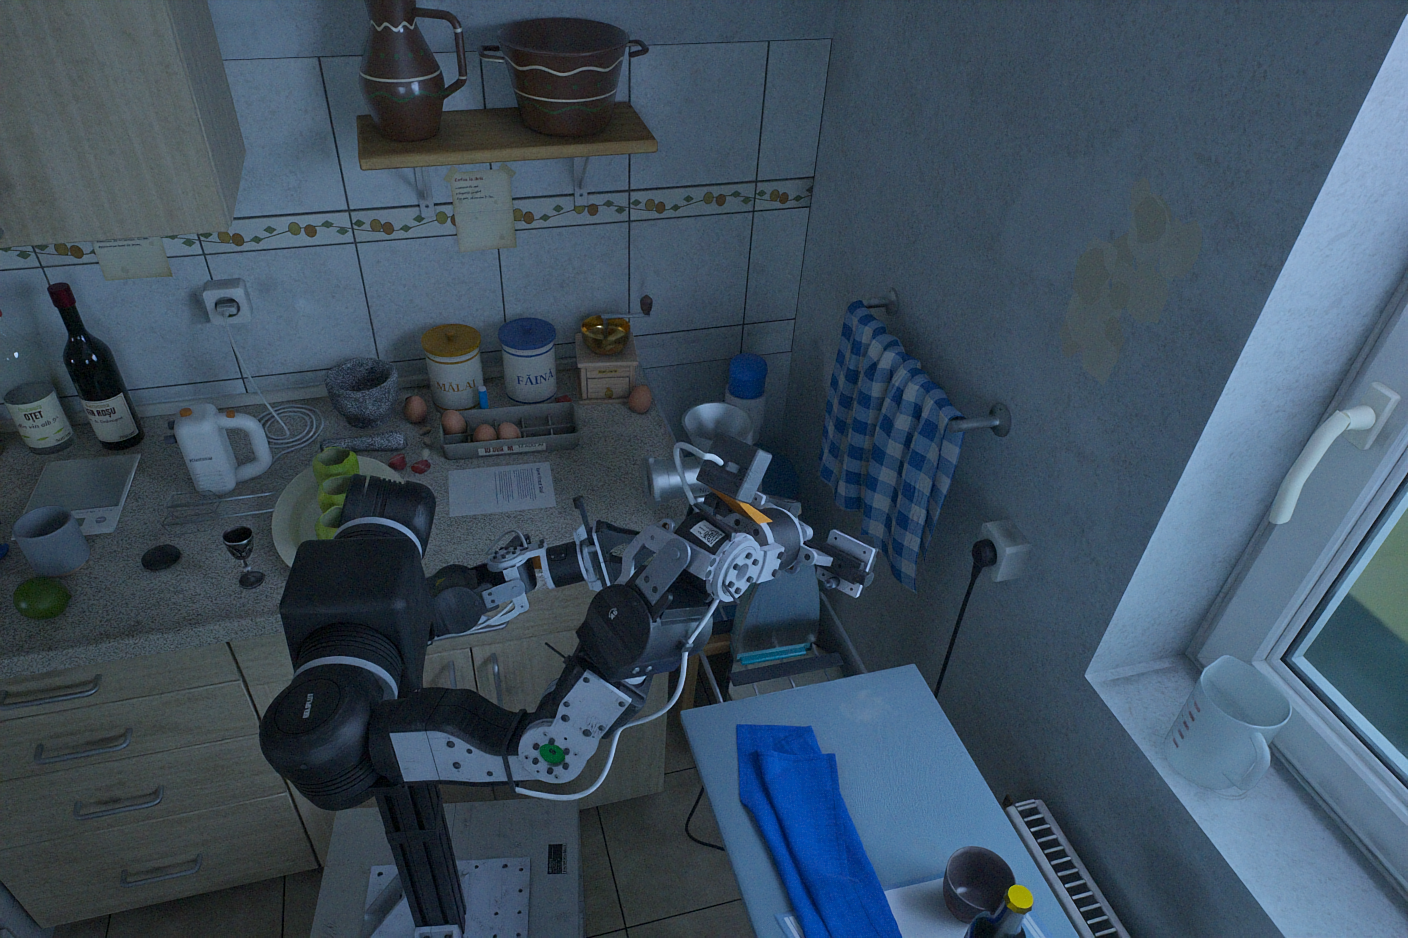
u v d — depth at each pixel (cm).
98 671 141.7
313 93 150.4
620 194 174.8
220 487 157.5
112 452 167.4
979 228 132.4
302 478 160.1
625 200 175.8
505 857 152.4
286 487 157.8
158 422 174.8
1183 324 99.1
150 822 166.4
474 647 160.7
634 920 193.3
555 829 156.5
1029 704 137.8
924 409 137.3
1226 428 99.4
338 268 169.4
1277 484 108.4
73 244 154.9
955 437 136.0
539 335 176.3
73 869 168.8
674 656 78.0
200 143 121.8
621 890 198.1
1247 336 91.6
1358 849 106.1
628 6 154.9
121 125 118.1
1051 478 124.8
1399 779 100.3
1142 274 103.7
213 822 171.0
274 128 152.1
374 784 85.3
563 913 145.6
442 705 83.0
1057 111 113.2
